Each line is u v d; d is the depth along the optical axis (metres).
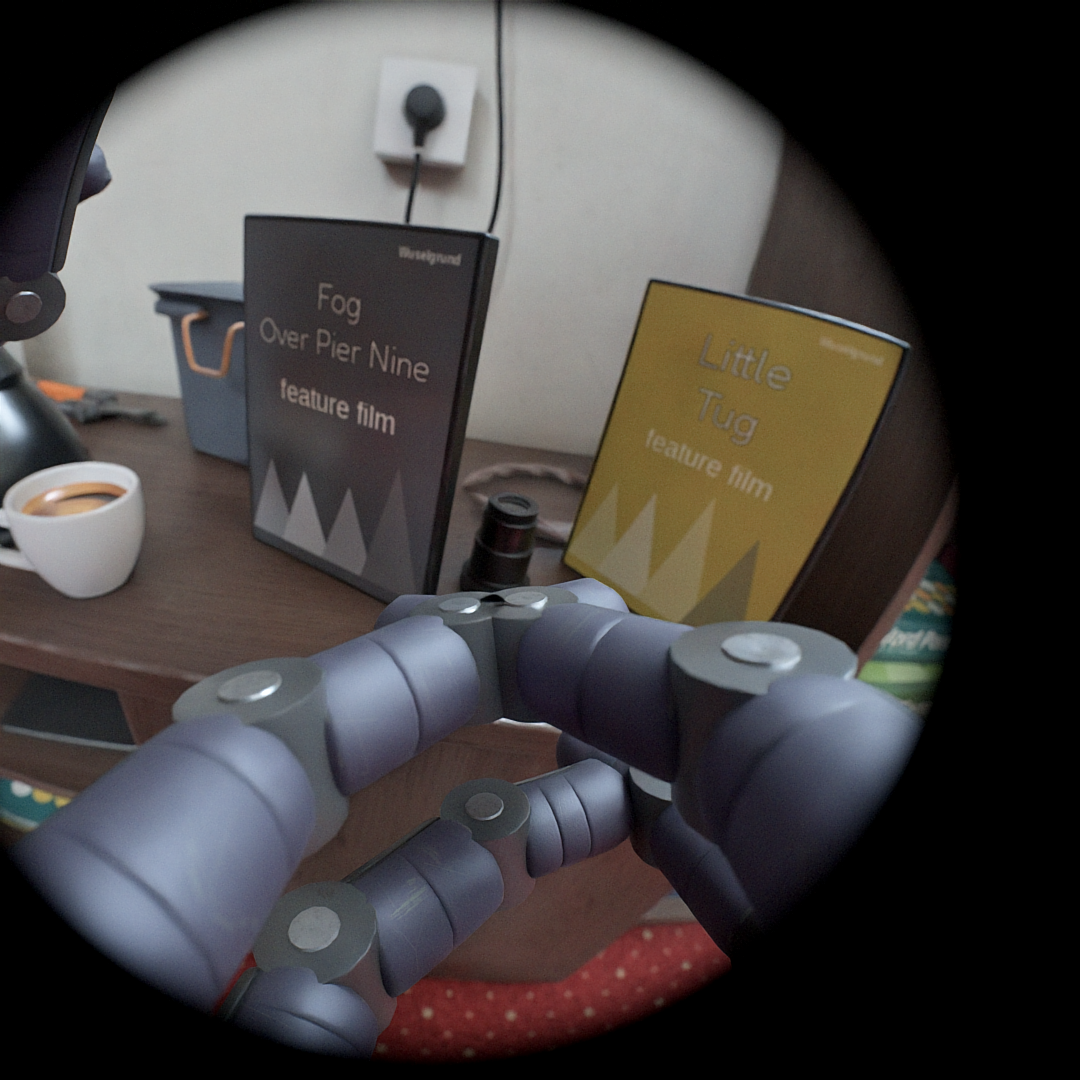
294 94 0.402
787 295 0.394
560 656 0.069
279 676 0.065
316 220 0.198
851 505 0.309
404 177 0.438
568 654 0.068
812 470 0.197
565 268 0.472
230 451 0.394
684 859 0.077
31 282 0.088
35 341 0.528
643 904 0.338
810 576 0.342
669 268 0.465
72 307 0.508
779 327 0.196
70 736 0.394
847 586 0.304
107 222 0.461
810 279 0.363
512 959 0.414
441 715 0.072
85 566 0.216
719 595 0.245
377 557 0.257
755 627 0.058
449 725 0.074
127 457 0.388
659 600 0.276
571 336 0.506
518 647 0.078
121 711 0.429
